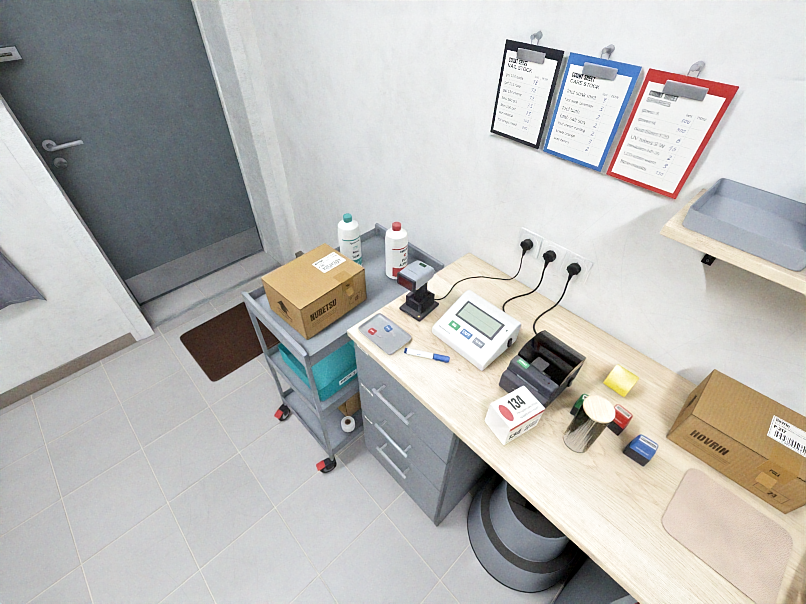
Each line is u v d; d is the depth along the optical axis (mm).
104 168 2015
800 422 878
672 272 1005
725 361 1014
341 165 1910
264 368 2202
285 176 2439
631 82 861
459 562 1545
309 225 2525
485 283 1385
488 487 1558
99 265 1963
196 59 2042
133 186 2148
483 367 1097
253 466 1807
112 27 1761
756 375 975
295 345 1226
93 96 1839
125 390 2090
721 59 751
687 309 1022
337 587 1483
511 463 926
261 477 1772
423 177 1522
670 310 1056
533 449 951
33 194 1655
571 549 1407
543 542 1270
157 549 1566
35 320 1906
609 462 930
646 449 885
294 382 1586
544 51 963
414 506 1691
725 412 894
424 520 1652
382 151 1629
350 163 1844
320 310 1290
